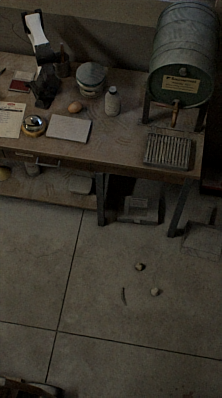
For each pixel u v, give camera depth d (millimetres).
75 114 2329
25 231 2980
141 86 2411
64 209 3051
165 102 2070
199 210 3063
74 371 2620
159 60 1893
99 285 2835
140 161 2217
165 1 2064
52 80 1992
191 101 2035
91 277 2856
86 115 2327
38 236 2967
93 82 2269
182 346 2688
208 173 3185
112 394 2571
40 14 2070
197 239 2970
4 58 2478
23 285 2828
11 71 2441
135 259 2911
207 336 2714
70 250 2929
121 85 2412
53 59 2000
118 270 2878
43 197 2810
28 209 3047
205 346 2690
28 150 2237
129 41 2309
